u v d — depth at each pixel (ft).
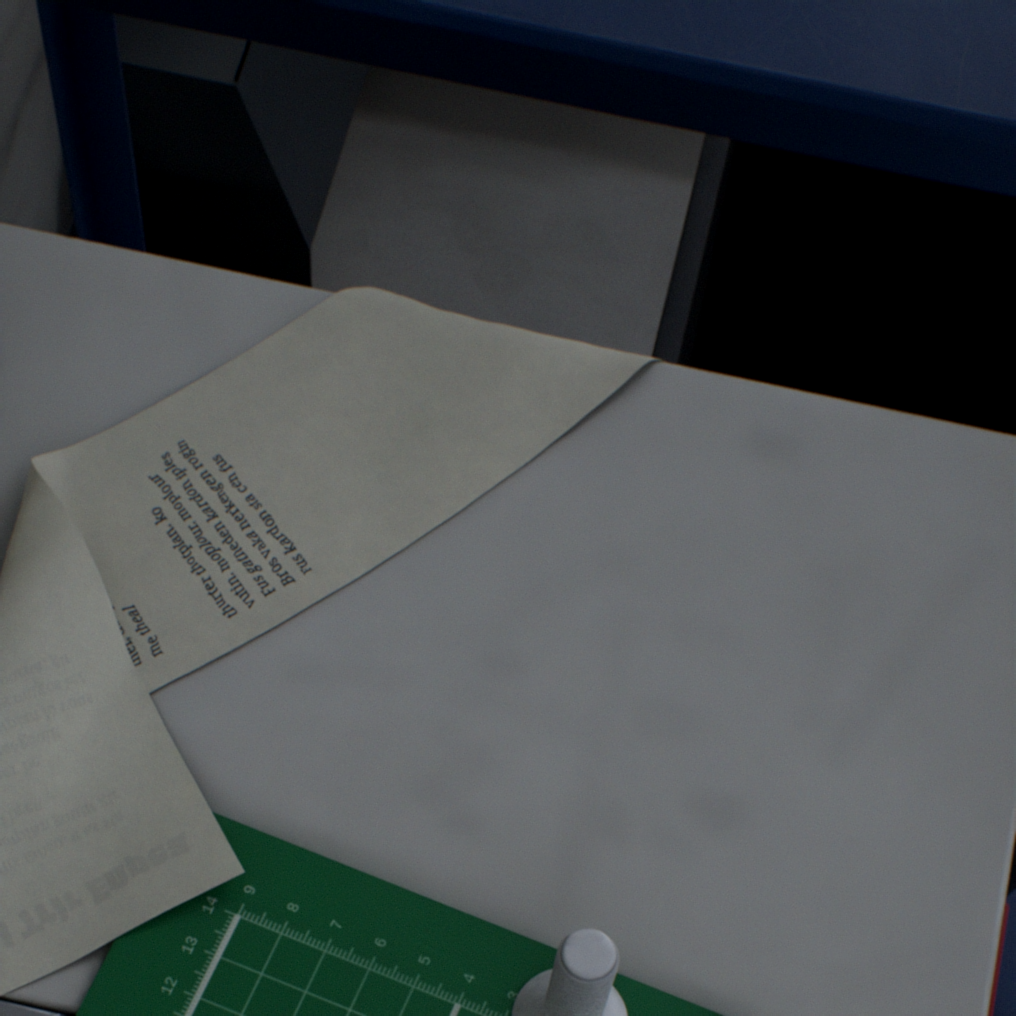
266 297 1.710
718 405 1.683
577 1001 1.394
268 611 1.606
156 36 4.731
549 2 2.100
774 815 1.558
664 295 5.312
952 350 4.111
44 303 1.703
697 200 3.333
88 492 1.639
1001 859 1.549
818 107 1.992
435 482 1.650
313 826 1.547
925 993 1.511
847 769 1.572
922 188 3.774
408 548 1.631
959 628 1.616
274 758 1.565
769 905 1.532
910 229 3.865
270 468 1.651
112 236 4.593
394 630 1.605
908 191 3.788
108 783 1.553
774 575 1.629
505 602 1.616
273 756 1.566
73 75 4.169
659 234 5.378
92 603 1.576
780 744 1.578
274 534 1.630
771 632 1.612
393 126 5.480
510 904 1.528
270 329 1.699
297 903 1.517
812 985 1.511
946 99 2.068
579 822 1.552
